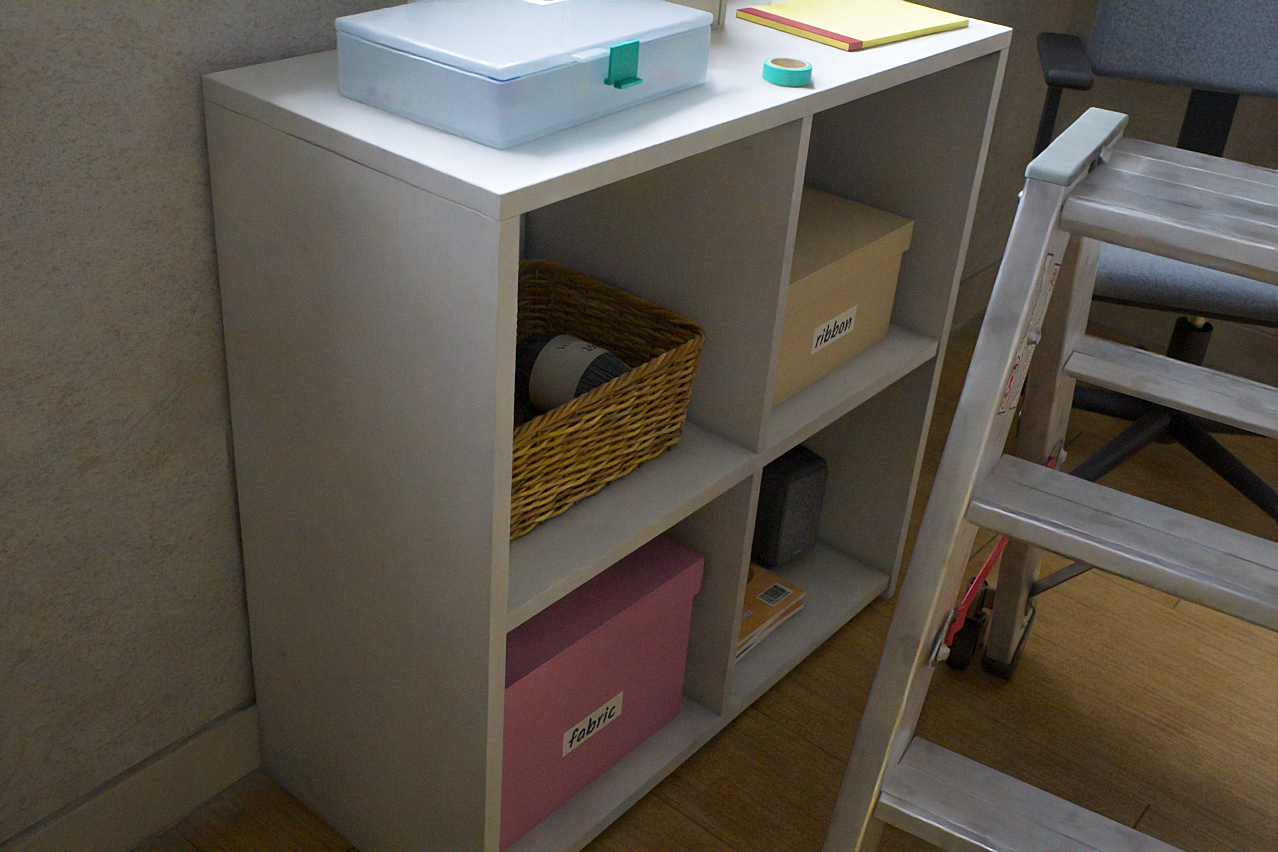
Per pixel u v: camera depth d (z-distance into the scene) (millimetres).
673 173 1290
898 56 1293
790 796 1472
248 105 1046
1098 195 1003
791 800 1467
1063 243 1053
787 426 1397
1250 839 1468
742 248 1266
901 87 1523
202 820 1380
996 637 1611
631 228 1350
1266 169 1090
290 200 1053
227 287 1158
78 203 1047
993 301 1014
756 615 1636
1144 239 971
